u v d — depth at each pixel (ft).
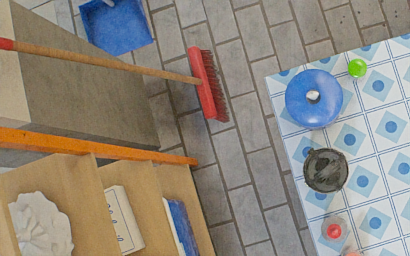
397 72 4.475
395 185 4.458
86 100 4.921
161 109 6.904
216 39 6.918
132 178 5.078
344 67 4.475
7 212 2.550
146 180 5.078
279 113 4.467
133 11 6.910
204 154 6.895
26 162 5.006
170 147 6.899
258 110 6.903
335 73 4.474
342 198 4.456
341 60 4.476
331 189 4.444
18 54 3.795
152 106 6.903
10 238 2.515
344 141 4.464
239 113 6.901
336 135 4.465
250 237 6.877
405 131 4.466
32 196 3.663
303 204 4.454
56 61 4.454
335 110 4.068
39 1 6.923
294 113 4.062
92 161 3.801
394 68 4.475
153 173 5.083
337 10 6.926
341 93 4.084
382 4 6.934
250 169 6.896
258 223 6.880
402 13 6.933
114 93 5.722
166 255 5.066
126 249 4.867
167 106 6.906
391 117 4.468
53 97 4.243
